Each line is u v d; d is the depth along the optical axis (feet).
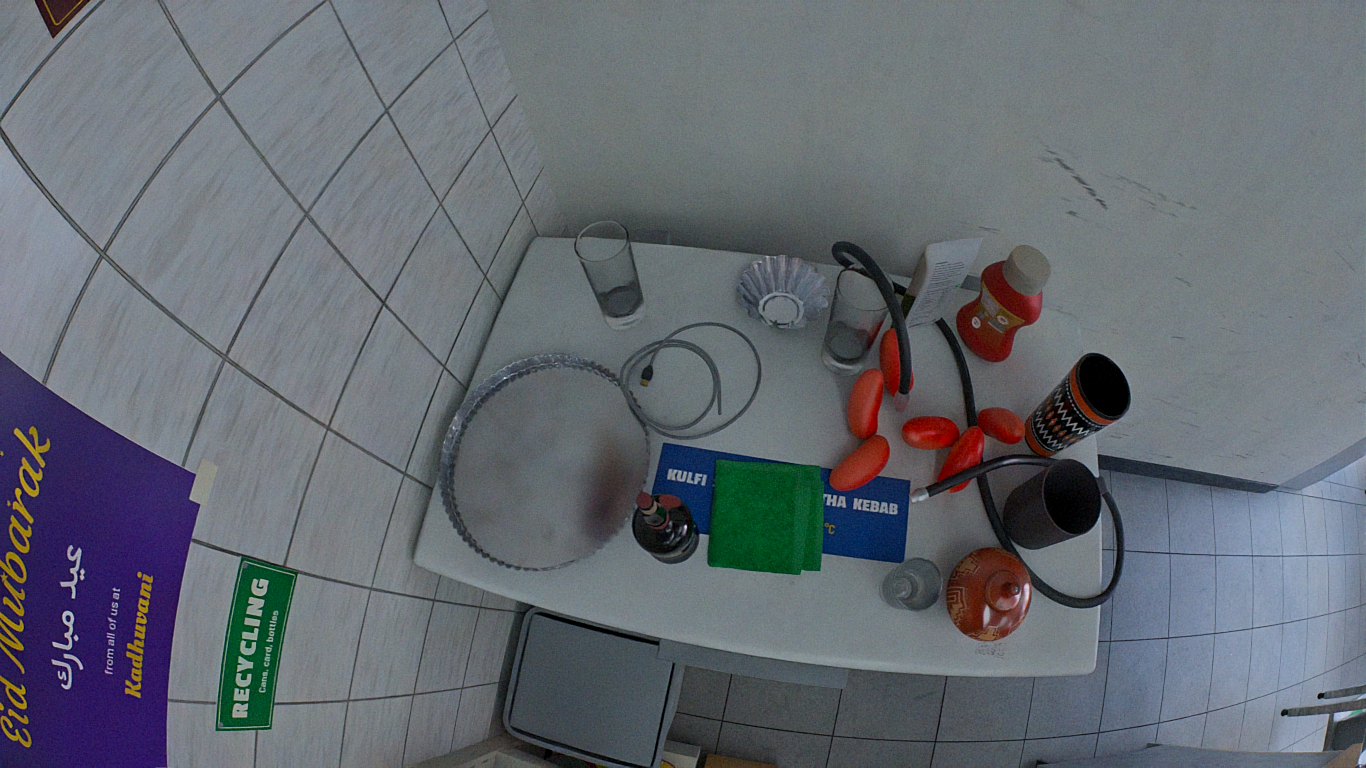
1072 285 2.448
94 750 0.319
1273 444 3.071
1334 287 1.349
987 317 1.874
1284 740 2.462
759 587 1.761
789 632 1.687
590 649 2.857
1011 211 2.146
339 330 1.388
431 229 1.763
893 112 1.860
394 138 1.415
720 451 1.982
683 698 4.003
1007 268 1.622
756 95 1.946
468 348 2.199
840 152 2.136
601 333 2.238
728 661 1.745
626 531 1.874
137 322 0.641
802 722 3.847
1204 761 2.028
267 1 0.684
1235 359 2.376
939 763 3.547
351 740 1.436
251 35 0.695
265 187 0.955
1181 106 1.225
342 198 1.266
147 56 0.415
